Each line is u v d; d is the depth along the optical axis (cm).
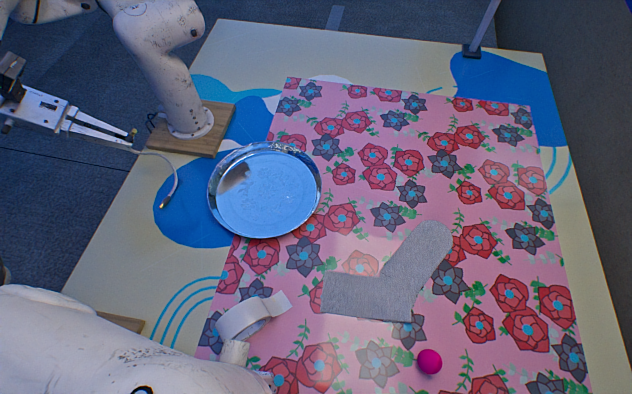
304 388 57.5
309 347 60.9
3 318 11.9
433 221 74.3
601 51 123.2
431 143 86.4
